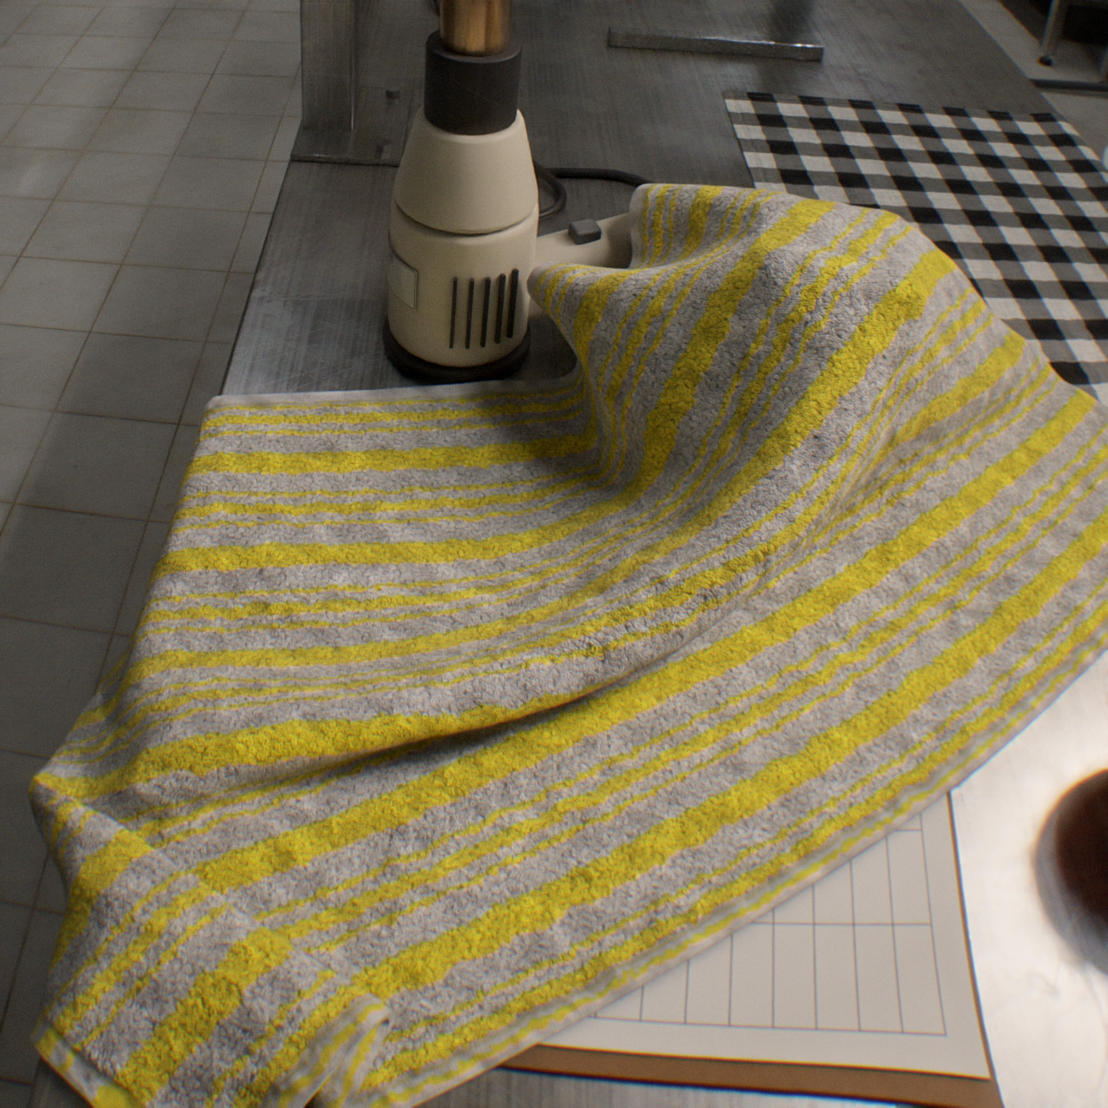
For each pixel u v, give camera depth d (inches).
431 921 13.87
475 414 23.74
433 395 24.19
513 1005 12.64
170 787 14.95
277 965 12.57
